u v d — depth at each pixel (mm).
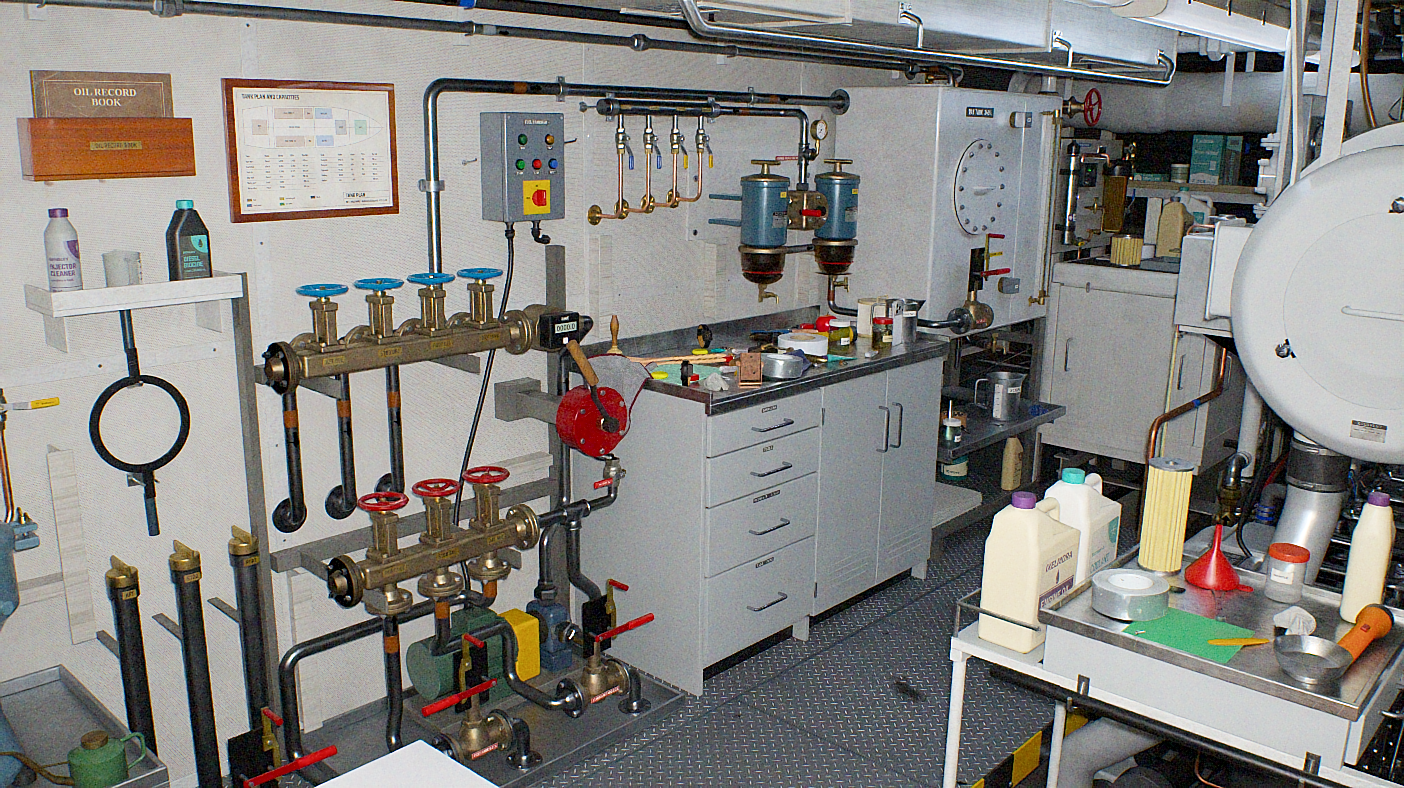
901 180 3841
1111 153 4967
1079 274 4561
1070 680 1954
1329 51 2885
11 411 2197
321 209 2608
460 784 1625
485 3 2776
